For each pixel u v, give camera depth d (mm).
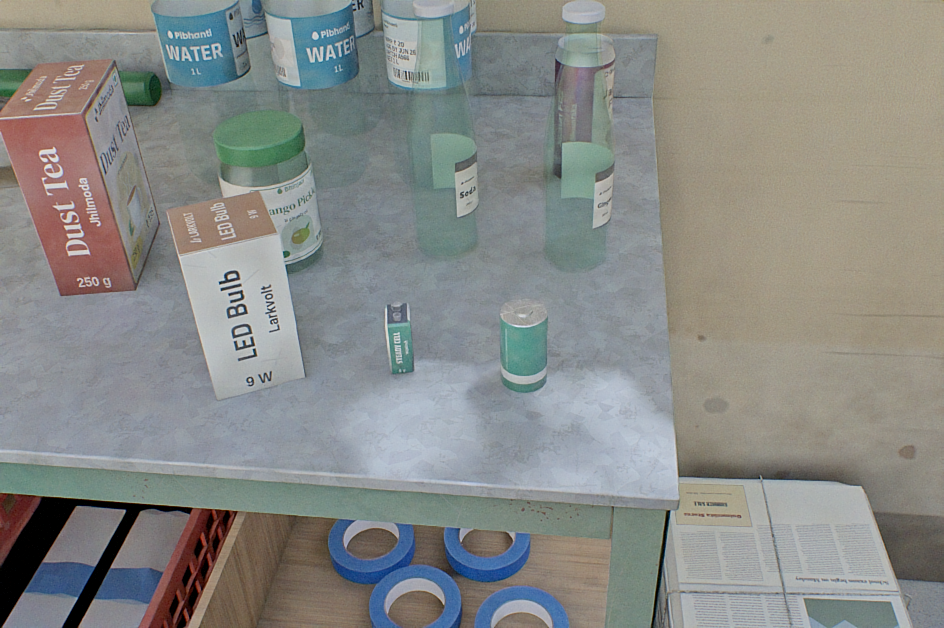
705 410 1348
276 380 661
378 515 619
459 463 595
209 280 597
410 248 804
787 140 1086
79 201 715
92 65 749
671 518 1266
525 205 856
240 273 603
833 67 1028
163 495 636
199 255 585
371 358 684
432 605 1225
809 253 1171
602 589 1235
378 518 621
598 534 602
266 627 1208
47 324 734
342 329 714
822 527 1244
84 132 682
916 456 1348
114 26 1110
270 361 650
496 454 600
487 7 1038
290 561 1292
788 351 1266
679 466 1421
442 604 1226
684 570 1196
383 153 953
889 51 1010
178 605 1226
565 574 1257
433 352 687
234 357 637
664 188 1143
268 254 603
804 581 1176
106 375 680
